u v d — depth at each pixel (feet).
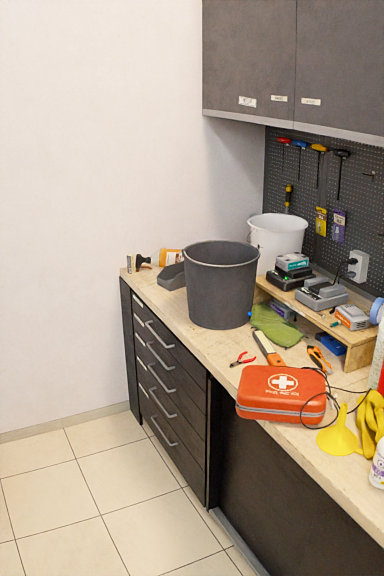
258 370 4.712
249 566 5.837
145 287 7.170
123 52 6.596
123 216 7.570
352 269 6.675
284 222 7.613
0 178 6.490
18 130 6.359
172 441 7.066
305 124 5.370
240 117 6.544
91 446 8.065
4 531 6.245
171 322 6.188
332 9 4.526
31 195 6.787
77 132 6.754
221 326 5.959
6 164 6.457
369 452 3.919
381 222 6.192
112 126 6.954
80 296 7.732
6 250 6.906
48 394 8.110
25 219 6.874
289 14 5.140
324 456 3.939
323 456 3.940
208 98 7.224
